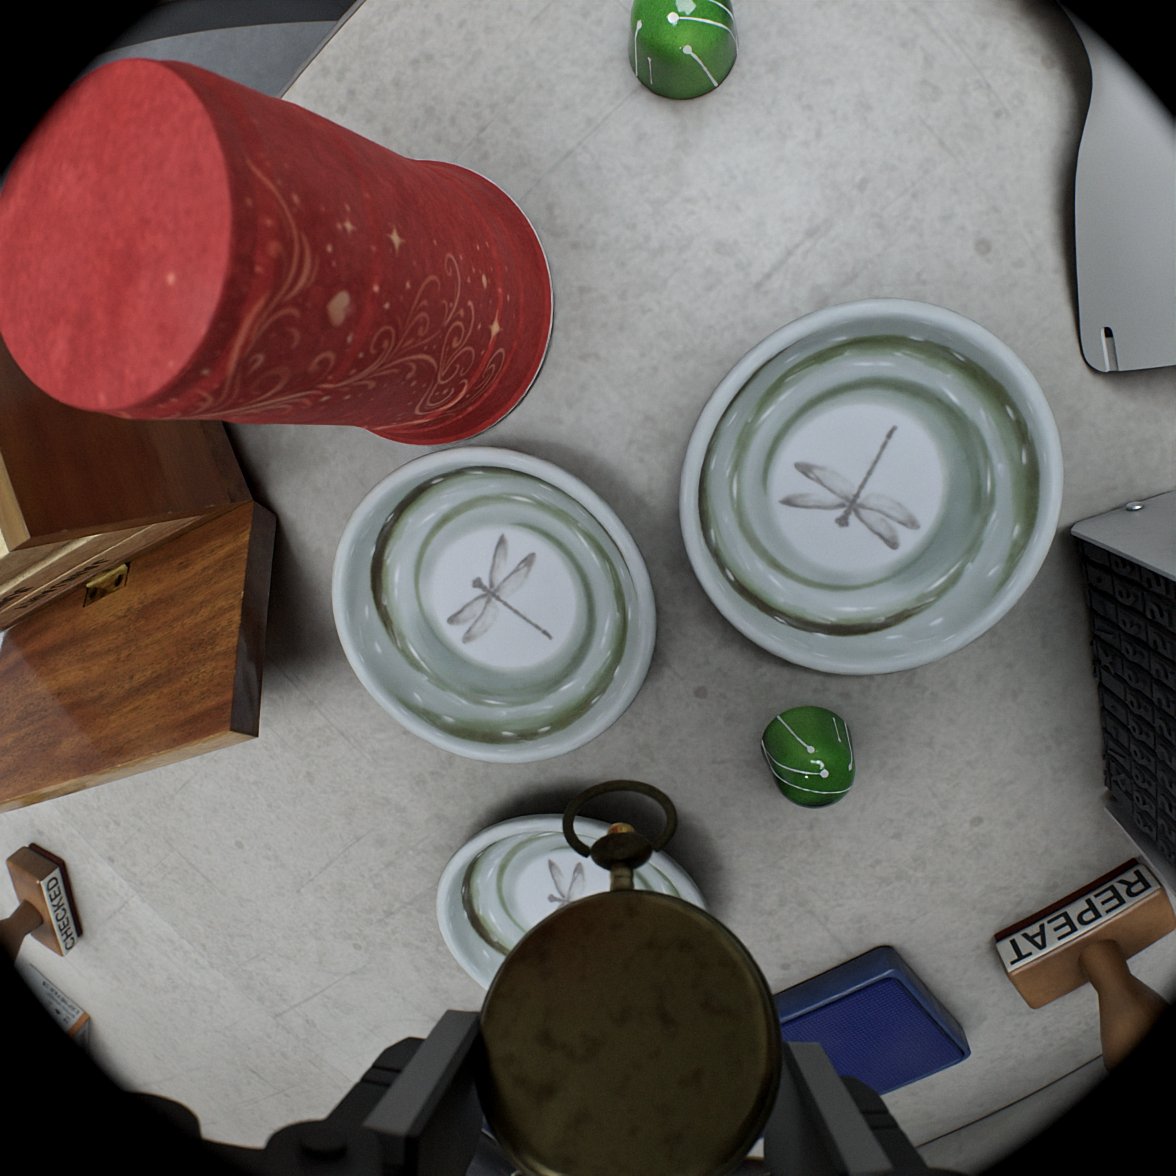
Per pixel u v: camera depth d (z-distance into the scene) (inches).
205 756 9.28
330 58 6.31
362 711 8.58
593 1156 2.78
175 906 10.48
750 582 6.77
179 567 7.61
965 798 7.72
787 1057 3.27
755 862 8.40
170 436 6.57
